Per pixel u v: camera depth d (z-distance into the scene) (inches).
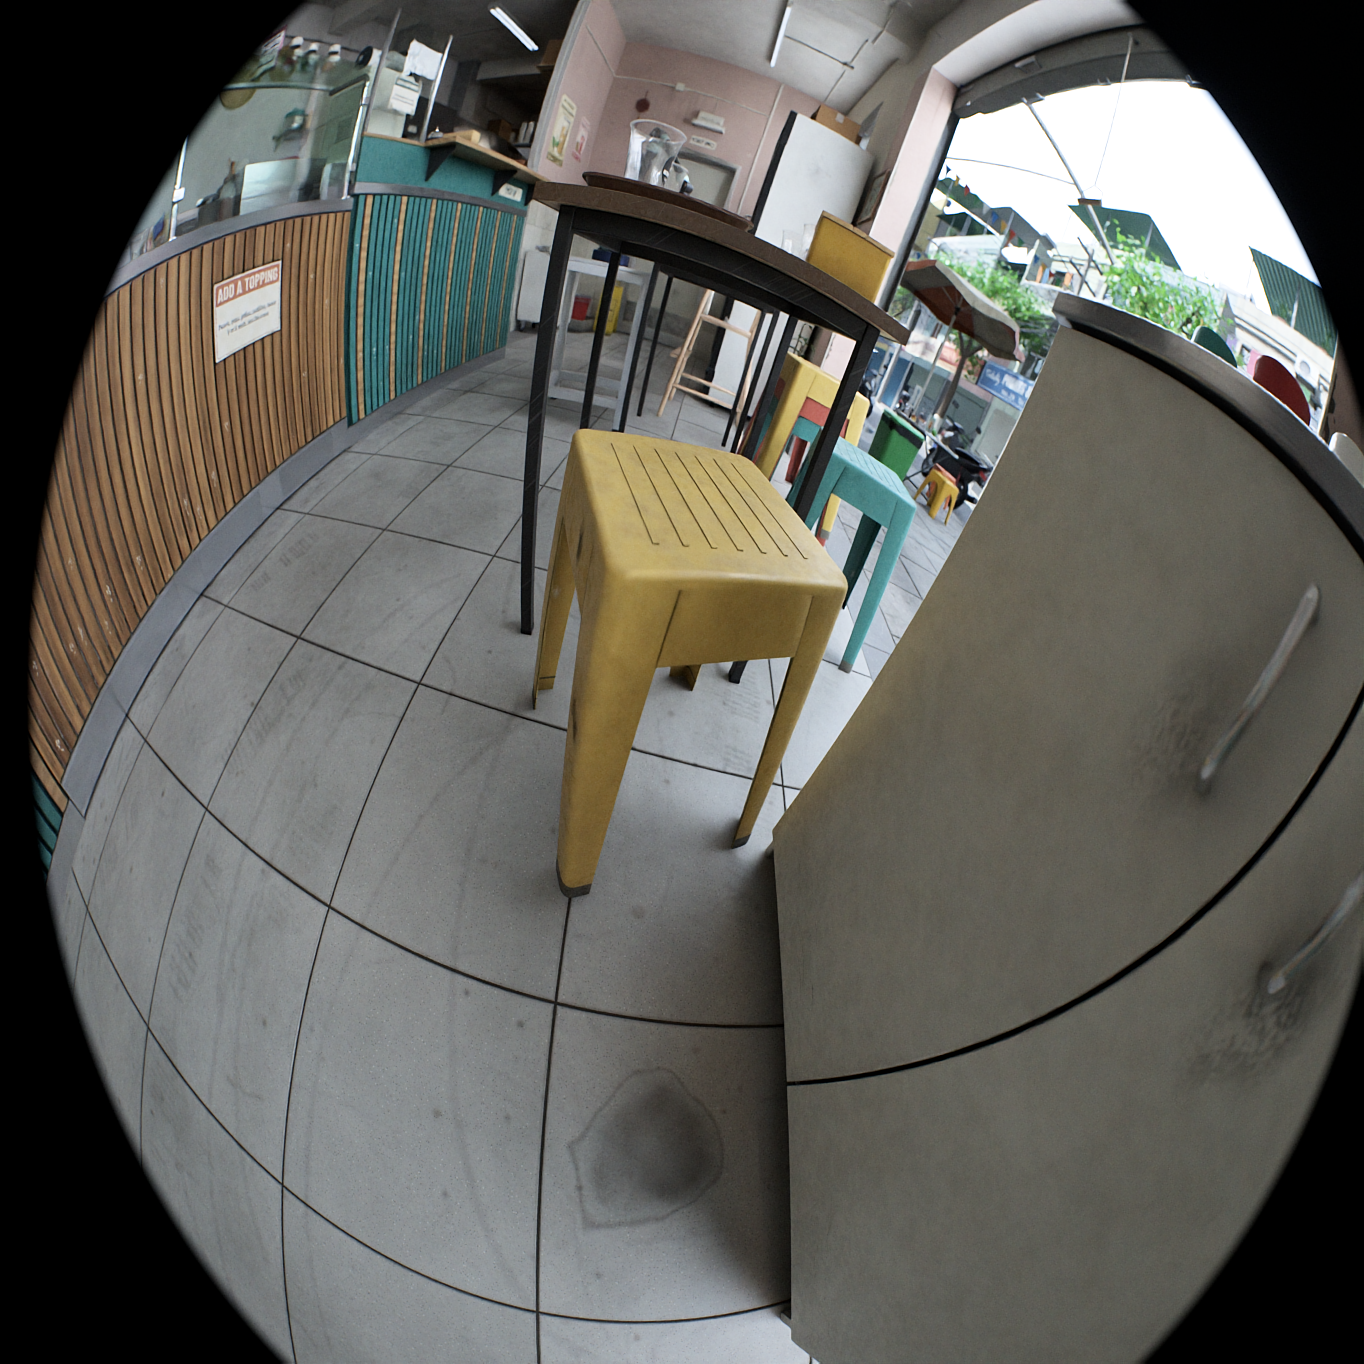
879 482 34.34
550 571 21.03
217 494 16.14
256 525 24.20
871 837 16.08
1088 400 7.06
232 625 18.32
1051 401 8.61
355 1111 9.26
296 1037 9.29
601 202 13.37
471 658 28.78
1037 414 9.31
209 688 14.53
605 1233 11.19
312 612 23.95
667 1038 18.89
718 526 15.48
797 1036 17.38
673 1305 9.21
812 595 15.68
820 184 61.55
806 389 43.21
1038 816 8.44
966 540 13.01
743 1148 15.99
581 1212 11.57
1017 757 9.61
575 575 15.31
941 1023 9.68
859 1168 10.16
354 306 28.39
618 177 12.97
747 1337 8.25
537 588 36.07
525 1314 6.58
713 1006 20.79
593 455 15.94
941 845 12.04
